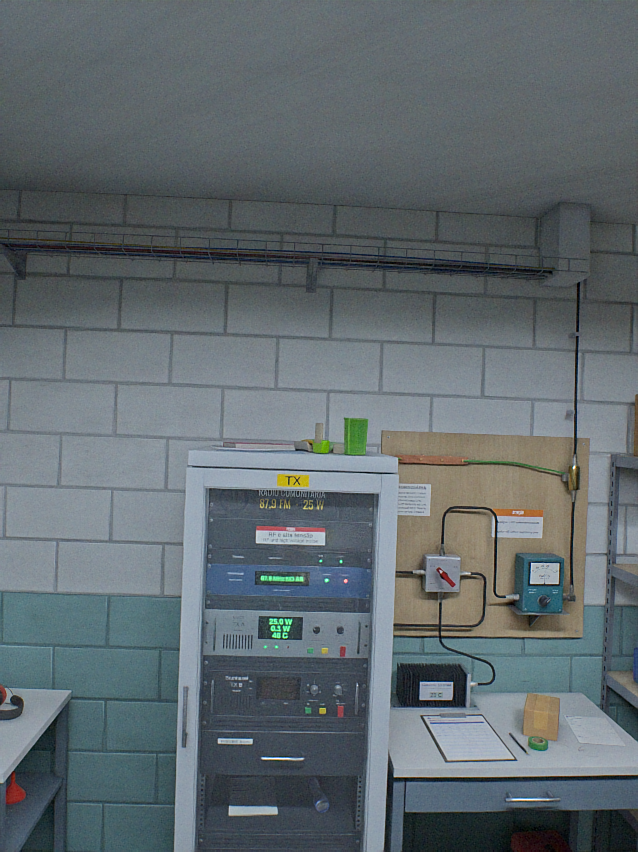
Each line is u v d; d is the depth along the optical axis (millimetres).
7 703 2141
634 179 2066
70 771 2356
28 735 1945
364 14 1298
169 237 2400
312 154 1990
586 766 1883
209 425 2400
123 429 2382
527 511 2440
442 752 1944
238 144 1937
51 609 2360
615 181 2090
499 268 2331
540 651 2458
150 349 2391
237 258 2317
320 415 2423
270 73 1536
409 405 2442
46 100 1693
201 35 1389
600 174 2041
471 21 1305
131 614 2376
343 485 1791
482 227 2465
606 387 2484
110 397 2382
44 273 2377
